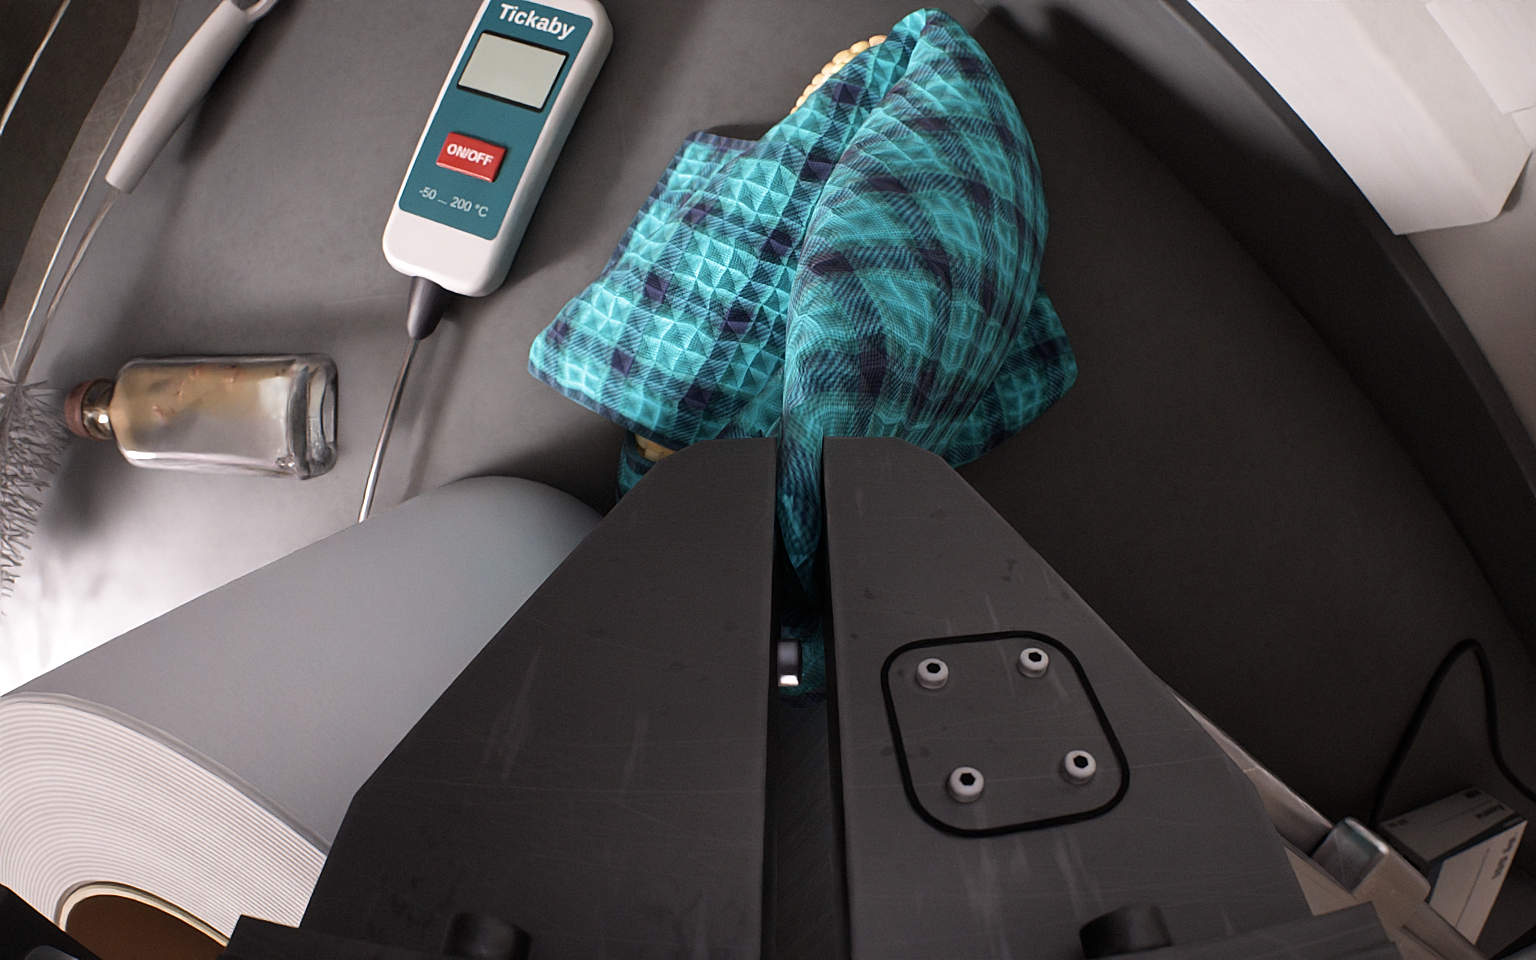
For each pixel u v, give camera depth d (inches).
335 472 10.20
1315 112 6.09
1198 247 10.44
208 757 2.78
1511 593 11.45
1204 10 6.02
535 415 10.28
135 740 2.70
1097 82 9.39
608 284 8.28
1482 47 4.45
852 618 2.69
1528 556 9.93
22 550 9.91
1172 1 6.96
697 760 2.16
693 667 2.49
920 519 3.21
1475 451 9.27
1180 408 10.88
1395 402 10.33
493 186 8.92
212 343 9.67
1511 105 4.67
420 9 9.02
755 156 7.75
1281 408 11.00
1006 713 2.29
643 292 8.09
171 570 10.24
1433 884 11.19
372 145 9.37
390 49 9.10
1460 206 5.42
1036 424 10.77
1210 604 11.53
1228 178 9.15
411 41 9.11
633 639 2.61
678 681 2.44
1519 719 13.02
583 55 8.71
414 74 9.22
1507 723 12.98
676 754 2.18
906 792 2.04
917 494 3.37
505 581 6.69
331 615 4.59
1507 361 7.74
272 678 3.61
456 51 9.21
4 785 2.70
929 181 5.85
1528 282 6.34
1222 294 10.60
